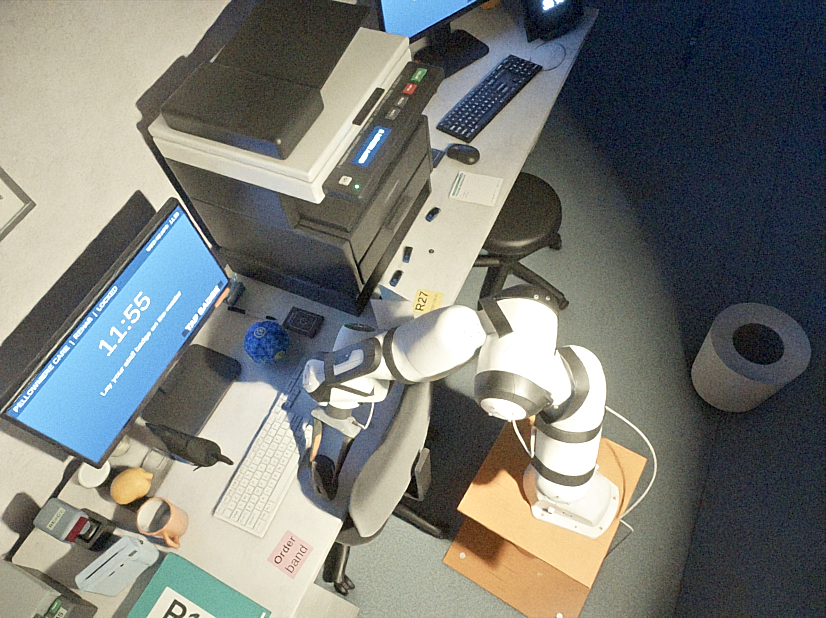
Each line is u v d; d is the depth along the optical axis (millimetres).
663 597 1876
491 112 1965
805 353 1899
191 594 1256
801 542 1915
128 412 1351
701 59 3135
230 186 1357
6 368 1266
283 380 1551
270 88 1239
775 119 2863
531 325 880
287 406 1493
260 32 1341
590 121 2985
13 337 1257
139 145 1394
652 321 2377
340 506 1368
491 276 2567
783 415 2131
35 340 1308
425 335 921
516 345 864
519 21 2226
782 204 2603
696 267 2484
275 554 1327
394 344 989
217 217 1520
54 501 1256
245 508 1372
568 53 2103
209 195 1439
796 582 1859
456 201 1804
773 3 3309
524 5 2060
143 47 1318
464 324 901
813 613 1813
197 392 1541
